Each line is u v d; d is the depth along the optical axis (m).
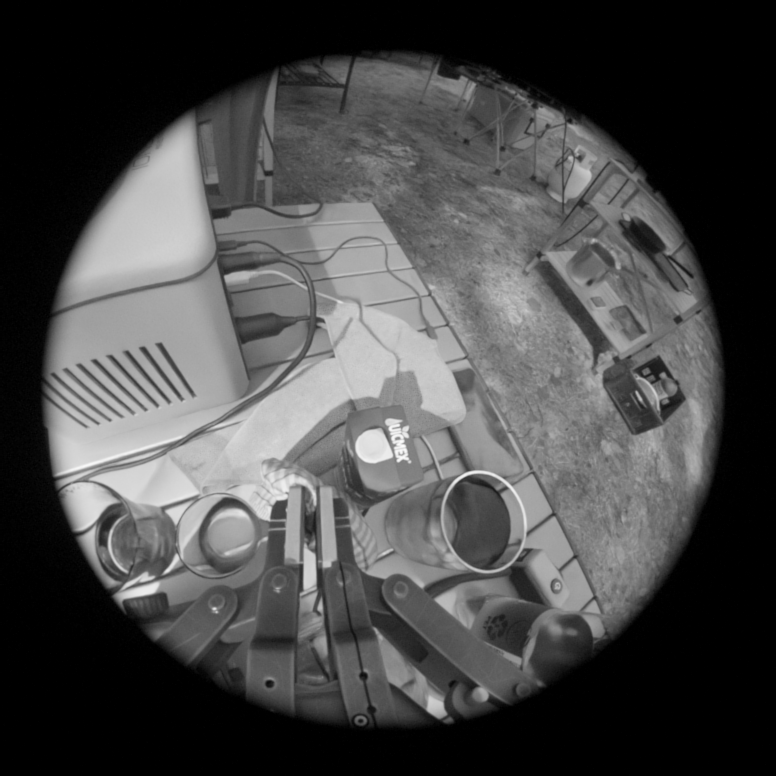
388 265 0.461
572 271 1.453
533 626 0.179
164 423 0.279
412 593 0.093
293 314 0.375
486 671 0.074
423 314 0.427
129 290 0.135
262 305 0.368
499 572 0.285
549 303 1.596
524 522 0.186
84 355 0.154
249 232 0.417
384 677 0.067
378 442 0.154
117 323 0.149
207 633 0.071
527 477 0.362
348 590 0.090
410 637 0.096
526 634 0.177
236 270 0.194
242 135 0.435
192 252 0.142
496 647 0.192
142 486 0.250
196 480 0.264
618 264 1.330
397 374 0.367
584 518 1.064
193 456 0.267
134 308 0.147
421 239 1.524
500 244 1.720
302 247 0.430
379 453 0.151
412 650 0.092
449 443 0.354
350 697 0.061
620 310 1.486
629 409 1.323
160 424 0.277
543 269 1.737
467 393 0.379
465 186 1.951
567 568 0.322
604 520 1.083
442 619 0.086
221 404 0.286
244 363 0.267
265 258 0.199
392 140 2.006
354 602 0.087
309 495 0.129
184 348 0.193
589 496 1.112
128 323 0.153
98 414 0.209
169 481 0.258
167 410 0.251
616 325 1.309
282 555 0.102
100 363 0.171
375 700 0.061
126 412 0.225
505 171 2.308
